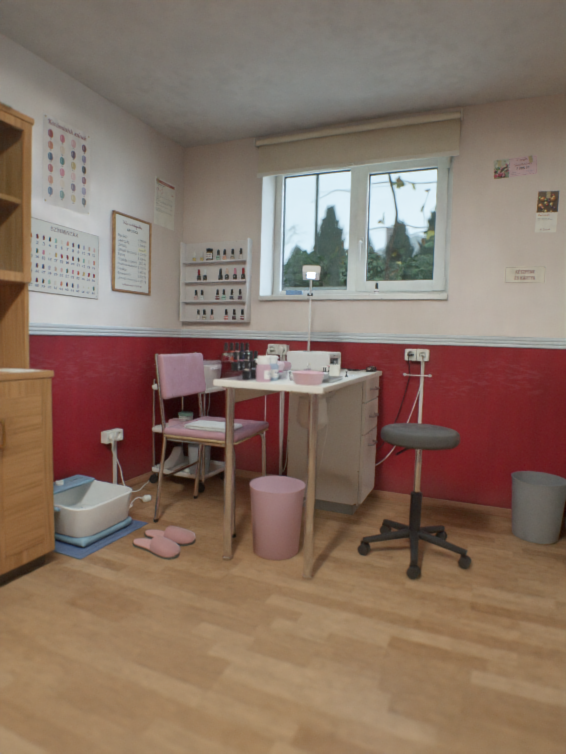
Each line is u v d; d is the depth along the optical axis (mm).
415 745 1057
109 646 1381
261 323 3039
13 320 1854
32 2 1738
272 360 1900
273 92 2415
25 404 1705
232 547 2085
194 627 1493
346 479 2501
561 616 1584
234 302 3098
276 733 1086
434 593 1734
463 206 2519
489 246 2481
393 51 2024
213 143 3094
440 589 1763
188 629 1481
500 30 1841
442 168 2718
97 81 2327
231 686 1237
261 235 3004
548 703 1184
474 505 2584
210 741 1057
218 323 3165
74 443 2458
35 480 1760
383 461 2779
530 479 2377
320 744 1057
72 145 2324
